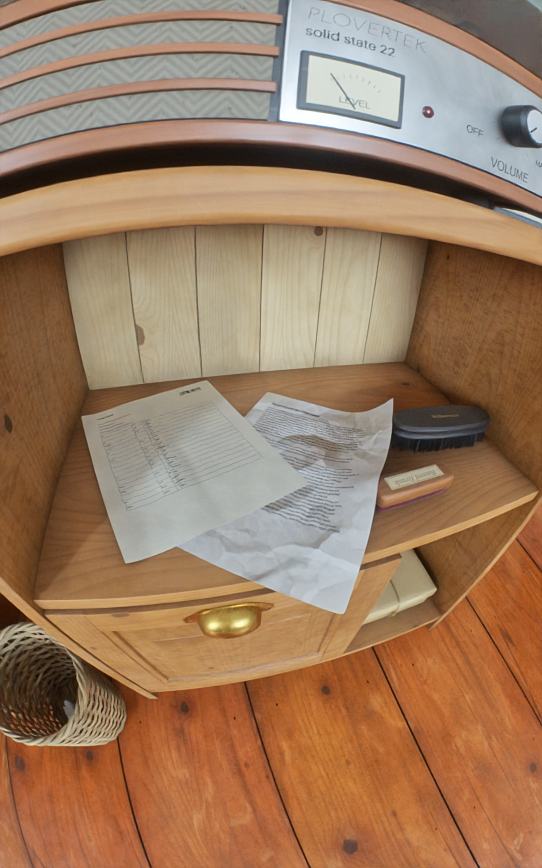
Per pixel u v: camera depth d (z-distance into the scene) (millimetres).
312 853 229
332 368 631
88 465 380
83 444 411
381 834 258
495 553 468
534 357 379
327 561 303
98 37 56
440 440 448
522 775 303
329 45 80
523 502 386
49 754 309
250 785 360
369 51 84
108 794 280
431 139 113
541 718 410
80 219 89
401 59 87
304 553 310
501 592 718
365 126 105
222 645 359
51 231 87
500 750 374
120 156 110
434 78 94
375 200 114
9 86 54
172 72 76
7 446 244
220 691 525
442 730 445
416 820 275
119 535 299
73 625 253
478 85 97
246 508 351
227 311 524
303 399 536
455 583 567
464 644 611
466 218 127
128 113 82
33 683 378
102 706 356
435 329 575
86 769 313
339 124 103
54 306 375
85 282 427
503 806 250
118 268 433
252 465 406
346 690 541
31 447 294
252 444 438
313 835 267
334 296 561
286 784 366
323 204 111
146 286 462
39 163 79
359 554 307
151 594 258
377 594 377
